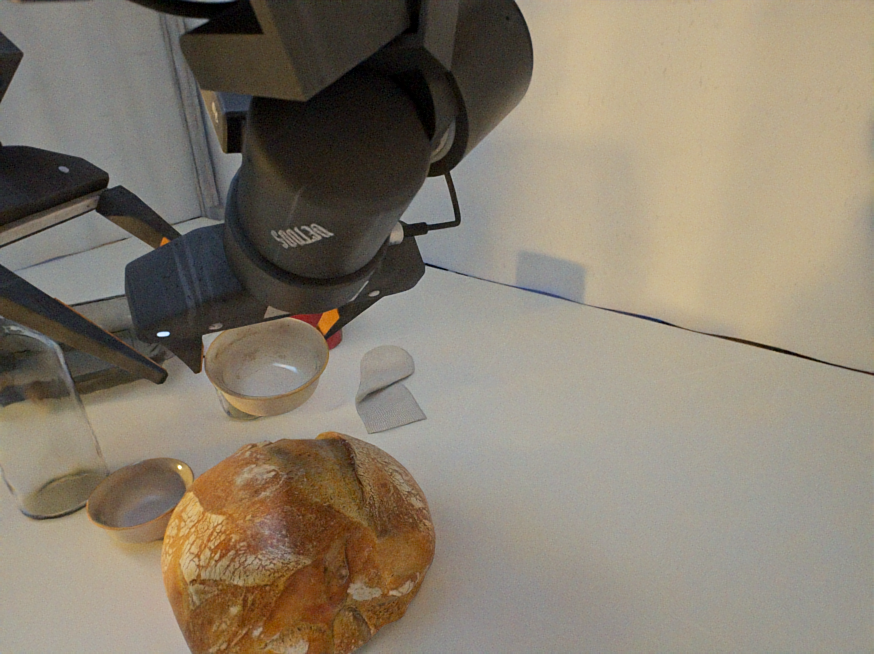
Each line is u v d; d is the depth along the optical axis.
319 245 0.175
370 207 0.158
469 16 0.179
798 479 0.520
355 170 0.159
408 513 0.392
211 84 0.150
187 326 0.233
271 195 0.160
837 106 0.599
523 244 0.870
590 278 0.828
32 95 0.907
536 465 0.534
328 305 0.222
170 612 0.398
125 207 0.392
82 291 0.881
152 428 0.581
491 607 0.403
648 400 0.629
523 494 0.501
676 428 0.585
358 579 0.355
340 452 0.418
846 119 0.599
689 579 0.424
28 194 0.336
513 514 0.480
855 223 0.630
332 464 0.399
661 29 0.654
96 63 0.975
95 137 1.009
